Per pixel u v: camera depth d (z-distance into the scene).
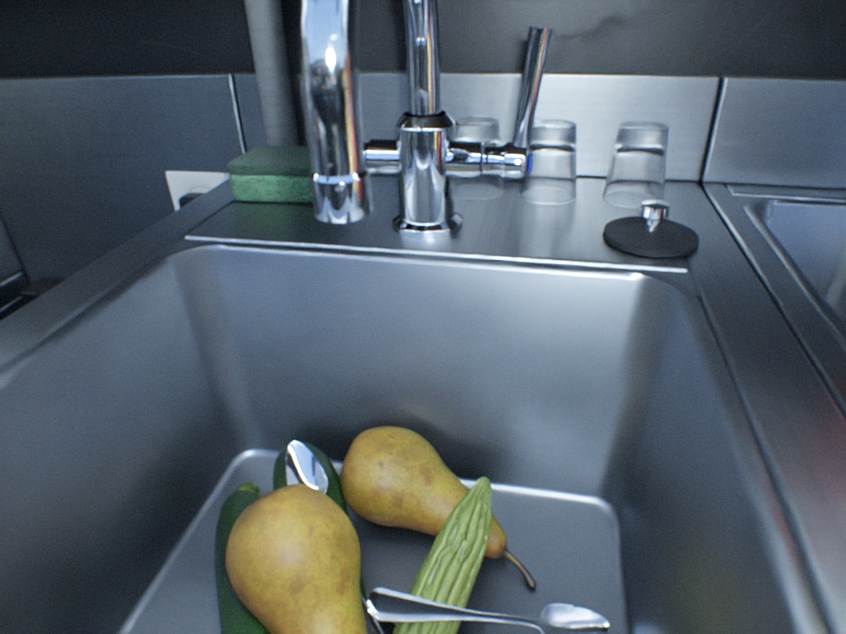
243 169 0.467
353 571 0.311
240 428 0.487
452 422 0.440
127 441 0.361
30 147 0.628
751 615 0.185
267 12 0.475
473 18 0.482
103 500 0.343
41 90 0.588
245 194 0.478
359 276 0.392
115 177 0.625
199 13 0.528
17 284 0.724
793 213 0.459
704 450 0.254
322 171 0.226
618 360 0.381
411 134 0.372
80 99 0.584
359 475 0.397
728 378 0.260
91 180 0.634
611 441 0.415
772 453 0.215
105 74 0.575
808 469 0.207
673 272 0.353
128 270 0.373
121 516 0.359
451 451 0.455
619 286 0.355
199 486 0.445
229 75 0.538
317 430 0.476
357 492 0.397
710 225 0.412
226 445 0.481
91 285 0.355
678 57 0.464
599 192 0.479
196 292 0.417
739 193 0.473
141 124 0.584
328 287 0.402
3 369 0.279
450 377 0.419
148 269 0.375
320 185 0.228
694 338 0.292
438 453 0.460
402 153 0.384
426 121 0.370
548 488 0.453
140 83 0.561
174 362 0.404
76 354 0.316
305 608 0.287
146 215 0.642
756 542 0.188
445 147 0.379
